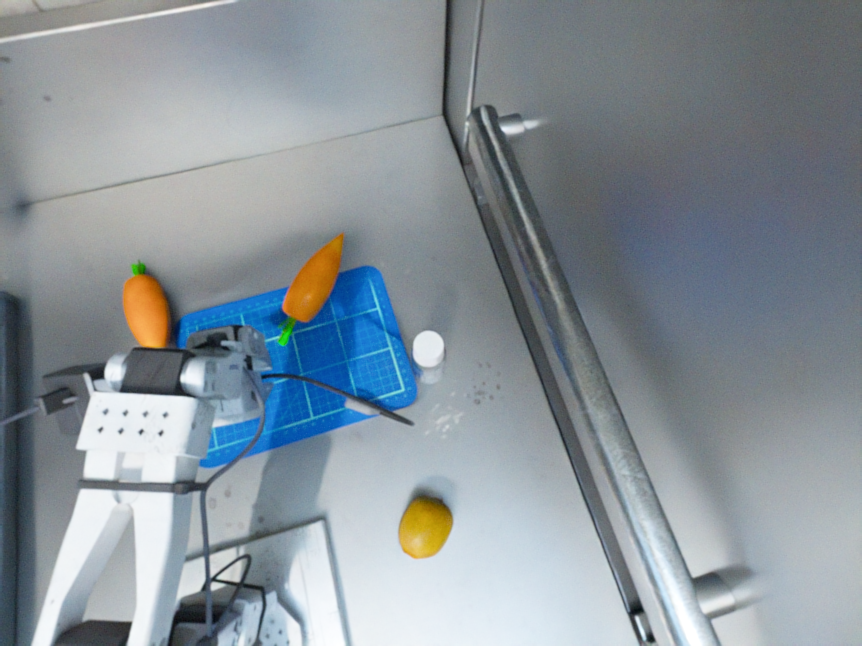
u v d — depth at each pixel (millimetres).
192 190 635
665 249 282
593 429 348
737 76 206
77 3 469
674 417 320
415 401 543
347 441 528
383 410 443
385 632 468
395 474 517
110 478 254
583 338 365
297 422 531
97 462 255
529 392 547
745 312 235
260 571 472
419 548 456
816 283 195
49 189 615
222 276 594
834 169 176
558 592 480
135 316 530
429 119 676
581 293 409
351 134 666
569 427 552
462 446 527
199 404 266
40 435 529
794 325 210
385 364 553
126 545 493
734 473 275
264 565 474
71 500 507
